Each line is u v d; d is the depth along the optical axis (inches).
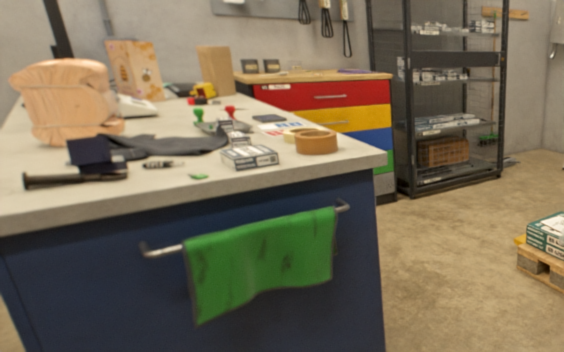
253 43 105.60
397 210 118.58
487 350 66.52
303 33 112.69
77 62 43.36
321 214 40.36
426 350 66.07
